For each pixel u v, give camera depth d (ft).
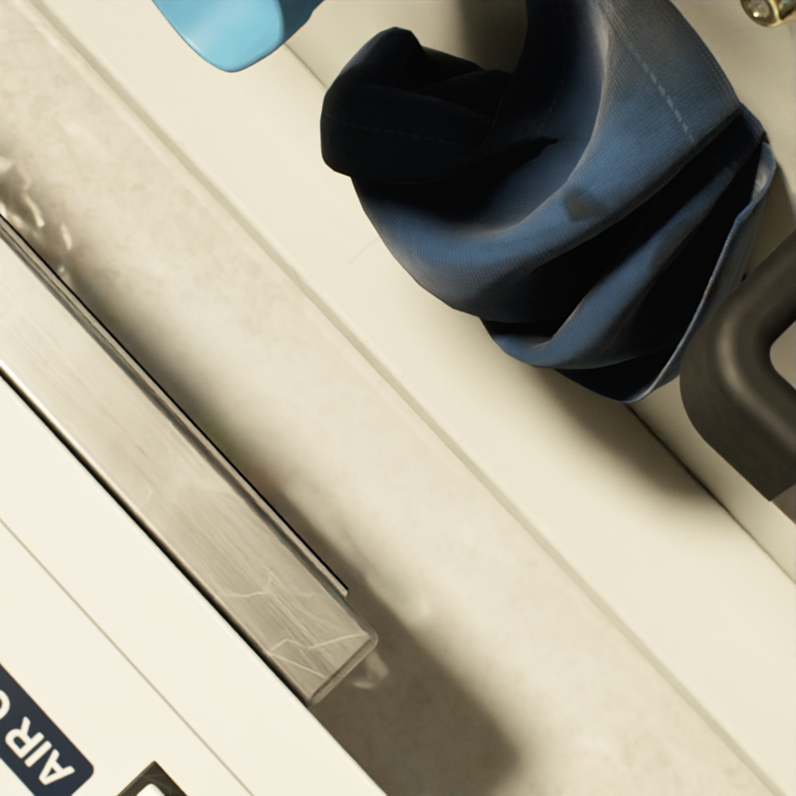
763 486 0.970
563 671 1.762
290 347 1.792
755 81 1.212
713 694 1.737
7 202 1.767
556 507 1.754
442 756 1.710
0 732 1.187
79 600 1.224
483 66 1.519
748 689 1.747
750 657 1.757
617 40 1.223
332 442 1.774
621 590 1.745
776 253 0.967
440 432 1.771
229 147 1.783
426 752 1.708
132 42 1.791
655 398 1.741
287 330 1.797
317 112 1.816
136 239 1.787
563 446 1.775
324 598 1.279
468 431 1.756
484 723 1.729
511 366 1.786
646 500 1.779
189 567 1.263
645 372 1.470
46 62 1.819
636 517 1.771
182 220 1.804
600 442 1.785
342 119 1.365
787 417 0.922
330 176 1.799
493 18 1.443
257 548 1.278
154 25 1.802
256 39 1.144
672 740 1.768
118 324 1.758
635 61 1.198
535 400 1.782
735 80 1.230
